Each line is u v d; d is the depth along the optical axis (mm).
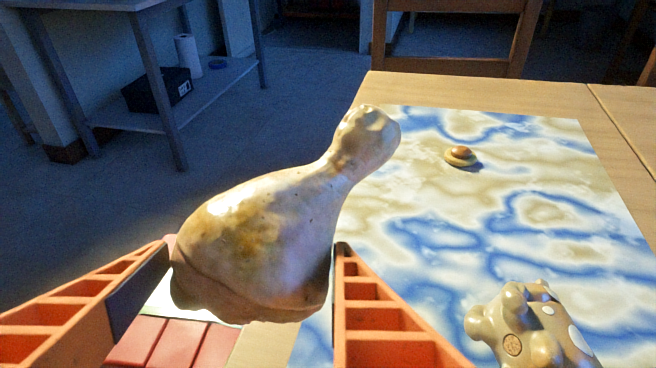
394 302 105
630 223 355
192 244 126
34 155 1952
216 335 604
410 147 478
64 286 116
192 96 2000
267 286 118
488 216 370
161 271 142
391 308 103
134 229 1472
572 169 427
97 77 1943
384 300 111
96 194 1663
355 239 351
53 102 1732
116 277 121
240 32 2948
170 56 2463
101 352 108
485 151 464
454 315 284
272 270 119
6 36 1516
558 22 3599
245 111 2286
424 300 295
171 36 2447
